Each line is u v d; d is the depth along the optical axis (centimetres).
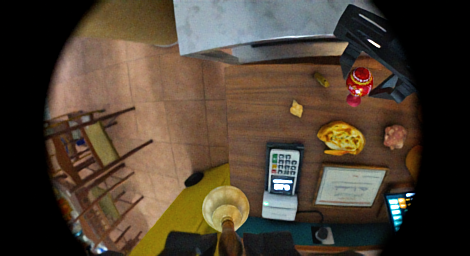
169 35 105.9
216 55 65.9
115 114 133.6
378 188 44.8
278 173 49.5
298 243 49.7
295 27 37.3
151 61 134.5
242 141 53.5
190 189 137.4
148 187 190.7
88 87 166.8
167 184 178.8
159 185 183.3
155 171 177.1
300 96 44.5
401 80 15.4
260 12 38.1
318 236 50.9
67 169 81.6
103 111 165.6
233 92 49.0
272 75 44.6
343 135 42.0
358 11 14.9
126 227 253.7
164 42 114.0
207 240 11.8
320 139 46.9
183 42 45.7
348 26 15.0
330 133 42.8
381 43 13.9
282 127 48.7
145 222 224.3
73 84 174.4
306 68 41.7
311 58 103.9
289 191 50.9
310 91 43.4
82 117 153.3
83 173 238.0
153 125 156.3
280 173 49.3
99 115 175.3
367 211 50.0
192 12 42.0
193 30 43.8
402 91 15.7
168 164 167.8
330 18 34.1
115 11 57.1
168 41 114.7
